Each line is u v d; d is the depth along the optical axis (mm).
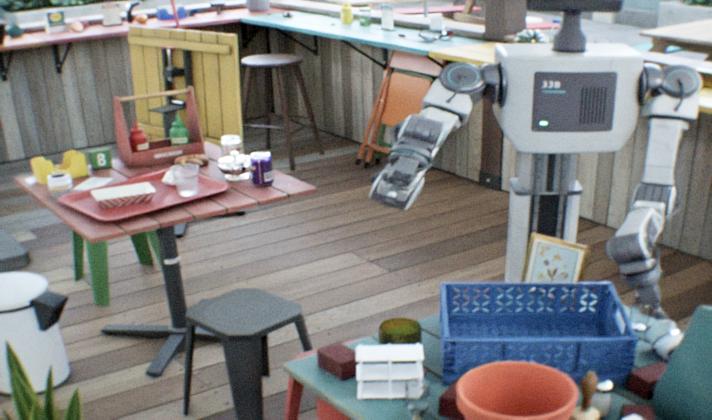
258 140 5520
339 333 3088
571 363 1559
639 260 1592
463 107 1841
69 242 3947
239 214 4235
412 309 3255
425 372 1623
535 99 1854
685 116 1852
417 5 12089
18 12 9278
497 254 3727
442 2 12403
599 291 1767
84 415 2593
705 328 1338
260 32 5808
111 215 2488
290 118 5969
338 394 1576
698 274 3476
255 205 2589
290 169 4907
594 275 3499
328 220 4155
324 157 5136
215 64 3789
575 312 1795
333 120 5547
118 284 3507
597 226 4009
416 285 3453
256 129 5780
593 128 1878
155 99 4136
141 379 2800
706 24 5901
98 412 2610
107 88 5367
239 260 3722
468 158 4630
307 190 2675
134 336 3083
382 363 1680
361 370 1524
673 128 1850
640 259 1588
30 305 2577
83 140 5414
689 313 3153
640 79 1847
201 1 10275
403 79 4660
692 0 8598
